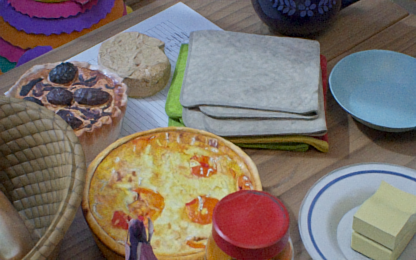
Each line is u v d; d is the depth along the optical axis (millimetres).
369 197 886
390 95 1005
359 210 829
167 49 1059
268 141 935
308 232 839
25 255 769
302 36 1083
